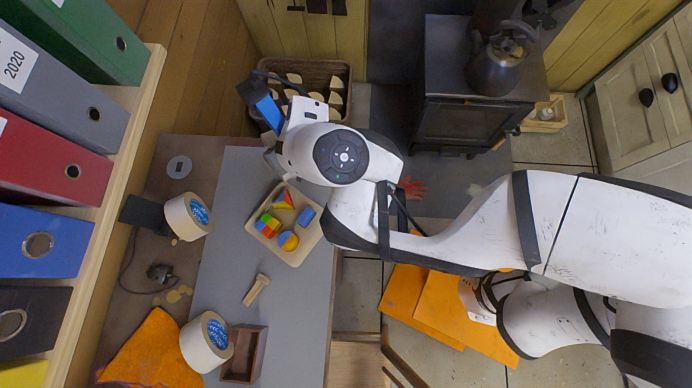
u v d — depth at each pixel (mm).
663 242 221
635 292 237
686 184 1136
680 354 243
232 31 1297
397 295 1422
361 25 1399
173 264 758
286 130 442
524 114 1118
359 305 1420
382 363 943
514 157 1653
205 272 751
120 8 716
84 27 374
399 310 1401
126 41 439
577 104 1756
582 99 1767
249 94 455
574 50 1468
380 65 1606
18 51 305
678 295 222
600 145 1631
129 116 453
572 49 1462
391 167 412
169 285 743
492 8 957
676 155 1172
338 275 1148
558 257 260
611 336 301
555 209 260
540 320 511
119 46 427
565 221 254
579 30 1354
